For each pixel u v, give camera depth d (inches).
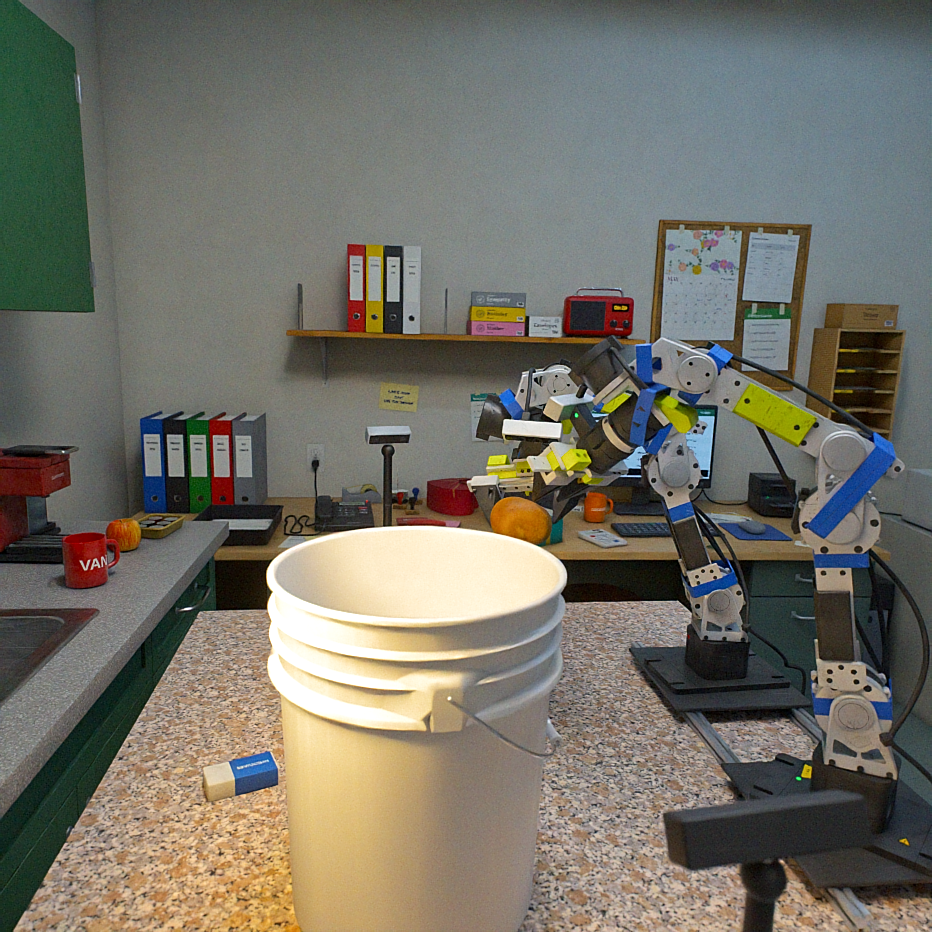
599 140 114.62
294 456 119.46
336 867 28.39
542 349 119.76
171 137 109.37
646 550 97.24
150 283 112.78
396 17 109.04
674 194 117.09
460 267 116.28
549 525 43.33
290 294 114.81
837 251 121.02
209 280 113.42
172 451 106.99
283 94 109.60
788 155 117.54
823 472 34.53
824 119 117.02
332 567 34.95
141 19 106.32
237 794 39.46
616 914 32.40
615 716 48.43
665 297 119.28
